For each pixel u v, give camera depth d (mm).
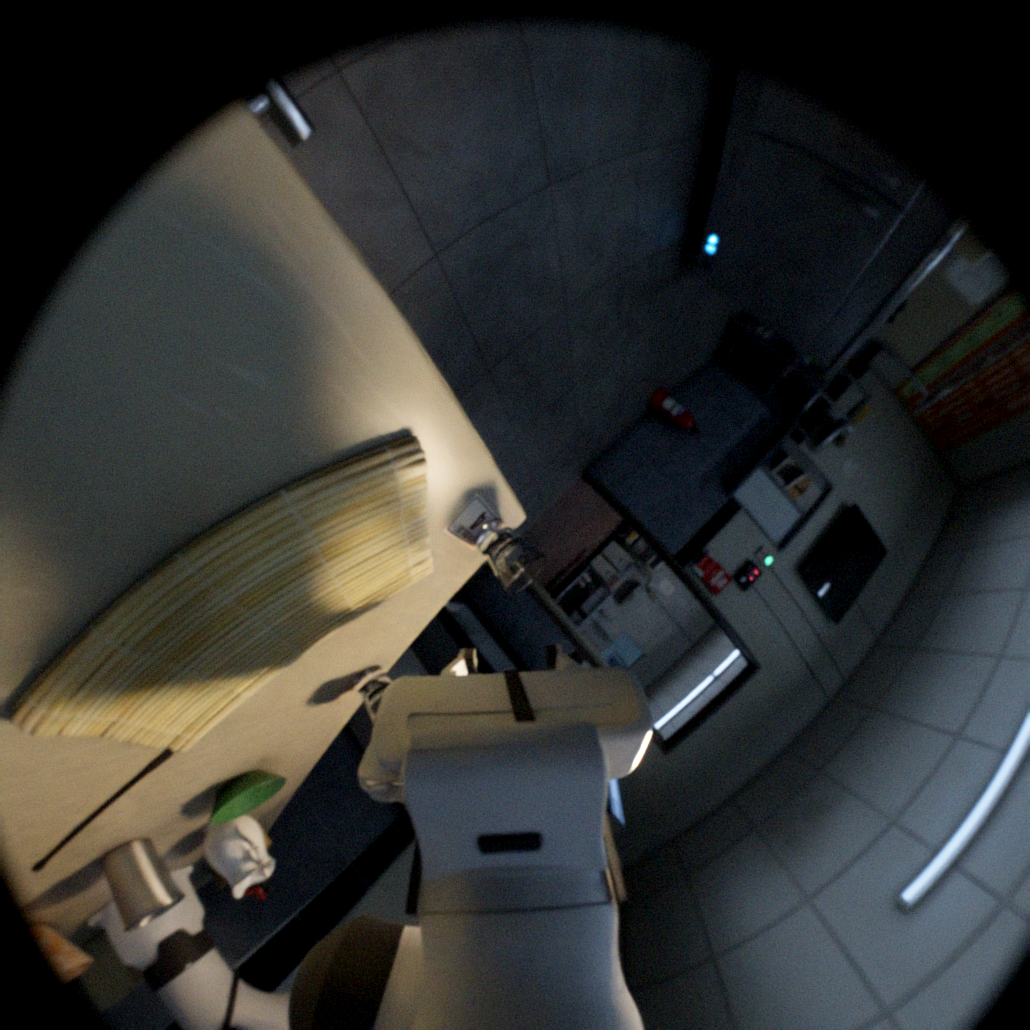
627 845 1857
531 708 155
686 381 1686
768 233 336
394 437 108
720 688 3017
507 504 232
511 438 1126
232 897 353
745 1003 523
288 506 87
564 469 1700
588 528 3329
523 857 74
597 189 333
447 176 215
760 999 498
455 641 1392
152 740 80
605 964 58
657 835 1804
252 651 120
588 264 562
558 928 61
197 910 169
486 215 325
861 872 600
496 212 327
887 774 789
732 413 1615
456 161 192
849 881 618
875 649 1346
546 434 1267
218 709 118
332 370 66
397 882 771
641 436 1792
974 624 631
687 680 3957
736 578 1644
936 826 422
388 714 162
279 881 482
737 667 3038
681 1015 640
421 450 116
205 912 275
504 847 70
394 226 265
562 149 216
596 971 55
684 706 3376
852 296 314
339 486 98
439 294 454
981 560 668
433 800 66
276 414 63
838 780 1042
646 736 145
